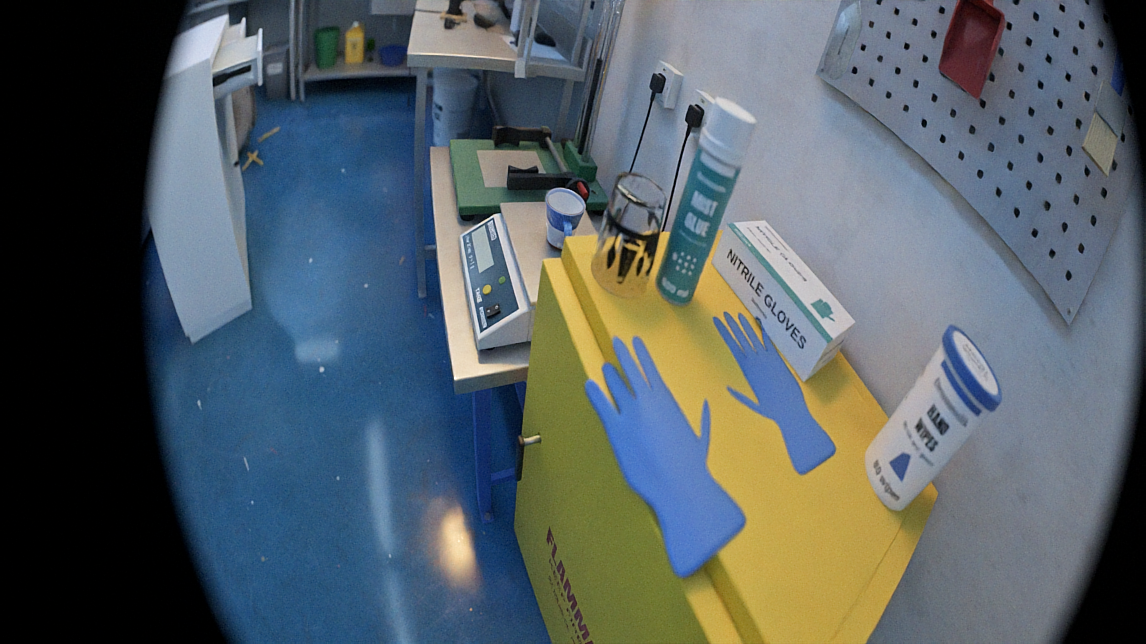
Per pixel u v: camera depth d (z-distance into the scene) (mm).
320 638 560
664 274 551
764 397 491
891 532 390
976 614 373
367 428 1044
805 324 531
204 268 756
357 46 2439
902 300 545
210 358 787
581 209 859
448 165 1141
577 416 498
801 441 456
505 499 1112
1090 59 208
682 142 998
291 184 1577
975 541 404
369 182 1864
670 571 336
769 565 328
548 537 694
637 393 426
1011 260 378
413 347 1336
